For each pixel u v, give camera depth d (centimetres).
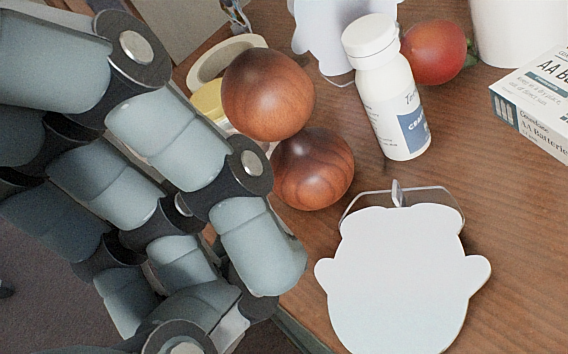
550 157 35.9
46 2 234.5
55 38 6.8
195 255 10.0
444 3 53.9
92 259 10.9
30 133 8.3
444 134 41.5
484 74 44.2
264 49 33.9
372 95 36.5
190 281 9.9
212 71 64.4
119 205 9.5
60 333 166.8
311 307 35.9
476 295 31.5
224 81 34.5
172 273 9.9
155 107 8.1
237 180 8.7
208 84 55.9
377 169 42.0
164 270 10.0
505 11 39.4
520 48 41.5
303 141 38.5
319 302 35.9
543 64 37.9
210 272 10.0
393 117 37.7
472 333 30.1
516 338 28.9
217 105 52.1
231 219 9.0
